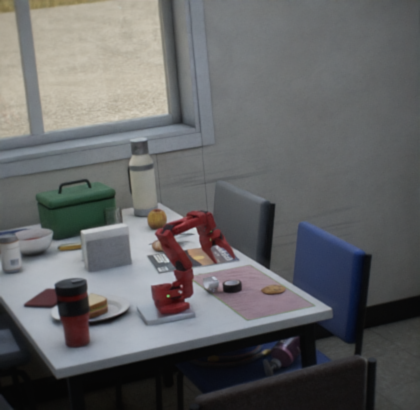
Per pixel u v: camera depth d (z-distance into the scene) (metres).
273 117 4.911
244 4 4.768
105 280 3.801
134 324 3.377
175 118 4.925
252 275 3.718
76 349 3.223
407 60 5.085
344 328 3.619
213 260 3.538
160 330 3.311
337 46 4.953
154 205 4.541
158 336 3.266
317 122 4.988
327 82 4.969
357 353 3.604
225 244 3.508
